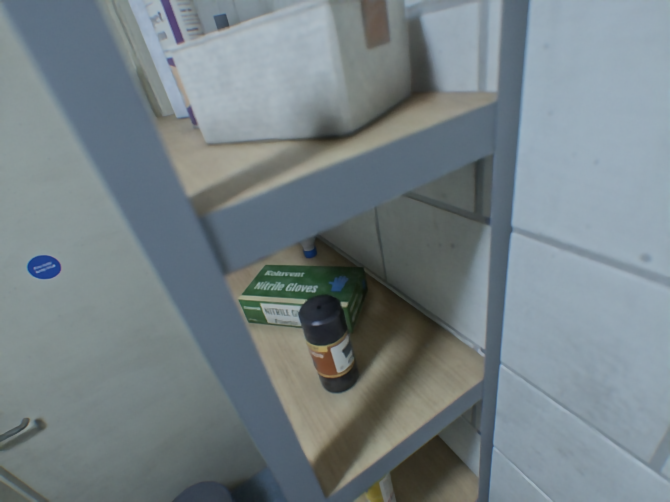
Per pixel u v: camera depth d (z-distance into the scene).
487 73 0.331
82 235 0.997
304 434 0.482
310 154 0.276
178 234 0.207
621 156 0.266
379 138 0.274
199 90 0.357
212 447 1.555
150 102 0.947
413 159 0.278
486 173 0.380
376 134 0.286
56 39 0.150
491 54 0.319
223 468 1.641
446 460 0.766
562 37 0.266
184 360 1.317
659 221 0.262
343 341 0.479
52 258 0.981
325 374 0.503
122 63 0.164
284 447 0.331
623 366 0.337
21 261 0.949
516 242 0.385
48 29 0.148
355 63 0.283
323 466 0.440
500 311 0.443
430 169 0.292
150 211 0.195
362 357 0.575
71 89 0.159
